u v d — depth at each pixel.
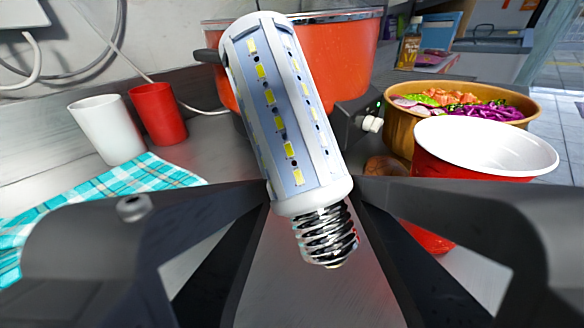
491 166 0.170
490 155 0.171
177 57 0.463
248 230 0.077
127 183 0.308
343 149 0.310
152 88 0.393
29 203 0.289
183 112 0.487
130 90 0.361
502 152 0.163
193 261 0.204
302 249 0.086
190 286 0.061
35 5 0.286
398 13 1.105
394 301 0.165
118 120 0.323
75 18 0.337
